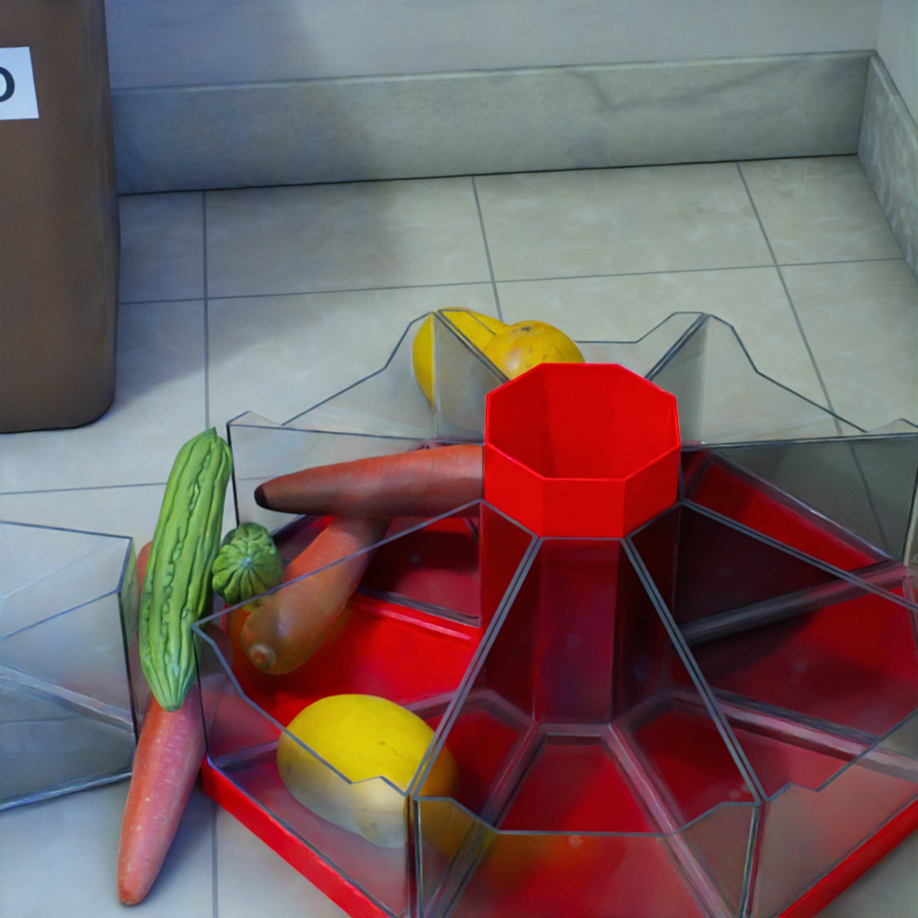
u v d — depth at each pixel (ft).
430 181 5.372
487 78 5.225
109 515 4.384
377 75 5.213
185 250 5.139
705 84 5.288
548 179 5.374
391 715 3.564
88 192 4.283
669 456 3.551
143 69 5.161
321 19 5.124
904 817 3.653
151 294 4.997
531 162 5.377
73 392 4.535
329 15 5.120
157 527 3.820
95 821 3.745
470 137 5.319
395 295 4.986
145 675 3.616
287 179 5.344
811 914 3.559
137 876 3.576
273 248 5.143
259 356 4.805
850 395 4.675
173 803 3.637
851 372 4.740
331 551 3.958
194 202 5.305
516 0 5.140
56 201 4.238
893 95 5.118
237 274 5.058
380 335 4.863
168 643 3.602
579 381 3.755
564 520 3.543
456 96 5.247
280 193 5.334
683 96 5.303
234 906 3.597
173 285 5.025
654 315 4.915
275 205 5.291
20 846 3.702
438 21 5.155
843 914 3.573
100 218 4.387
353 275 5.051
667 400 3.673
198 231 5.203
